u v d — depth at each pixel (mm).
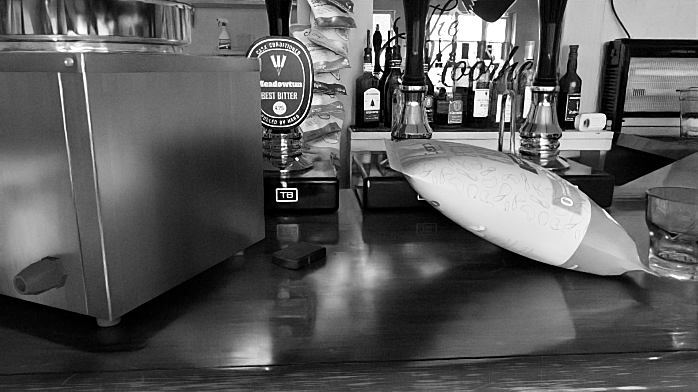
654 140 1688
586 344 433
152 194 458
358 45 1901
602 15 1944
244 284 546
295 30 1715
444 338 441
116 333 444
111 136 411
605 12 1976
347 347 425
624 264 549
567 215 550
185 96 484
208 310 488
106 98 403
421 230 731
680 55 1896
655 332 454
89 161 399
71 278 436
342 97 1941
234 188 570
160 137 460
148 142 447
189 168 499
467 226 569
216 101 527
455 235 711
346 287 541
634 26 1997
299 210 813
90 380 377
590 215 554
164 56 452
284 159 855
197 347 423
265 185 798
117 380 378
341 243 675
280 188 801
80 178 407
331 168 875
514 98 1025
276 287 539
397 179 813
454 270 588
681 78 1917
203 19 4675
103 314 431
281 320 470
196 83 496
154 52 482
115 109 412
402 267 596
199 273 574
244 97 571
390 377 388
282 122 827
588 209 558
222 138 542
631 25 1996
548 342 436
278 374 387
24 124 418
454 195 534
